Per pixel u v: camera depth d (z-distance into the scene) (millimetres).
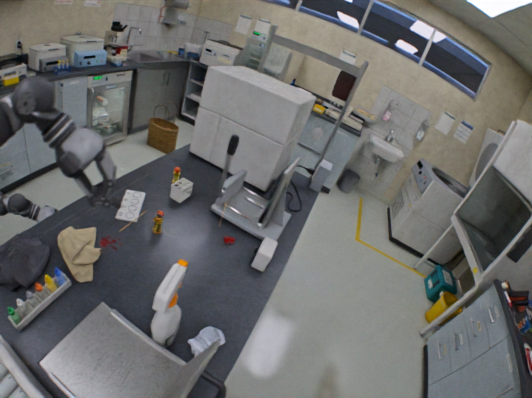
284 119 945
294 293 1859
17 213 635
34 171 1690
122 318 483
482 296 1327
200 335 536
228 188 886
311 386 1301
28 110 270
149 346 470
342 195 3400
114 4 2097
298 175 1380
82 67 1785
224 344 556
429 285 2314
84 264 560
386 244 2804
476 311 1310
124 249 665
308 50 1243
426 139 3014
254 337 1477
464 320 1383
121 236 695
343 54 2973
